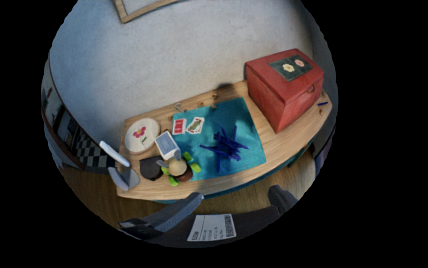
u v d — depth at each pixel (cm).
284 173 71.1
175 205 8.4
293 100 25.4
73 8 15.4
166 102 61.0
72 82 44.6
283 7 33.7
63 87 43.9
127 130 54.0
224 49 48.8
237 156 31.5
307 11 21.5
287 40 46.3
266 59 38.5
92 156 149.7
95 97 53.2
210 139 40.8
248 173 28.6
